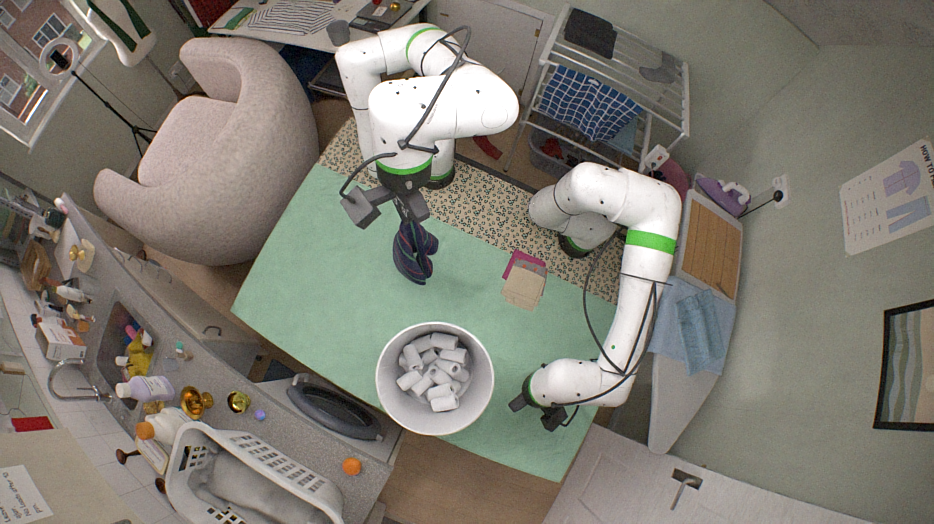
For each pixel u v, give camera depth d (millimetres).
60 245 1081
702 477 716
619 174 658
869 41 399
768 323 865
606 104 1259
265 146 1231
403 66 803
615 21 1373
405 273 1024
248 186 1232
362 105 884
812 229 748
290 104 1340
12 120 937
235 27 1658
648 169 1471
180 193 1069
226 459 760
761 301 950
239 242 1404
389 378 941
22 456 233
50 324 811
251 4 1752
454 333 984
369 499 850
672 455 958
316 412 1150
